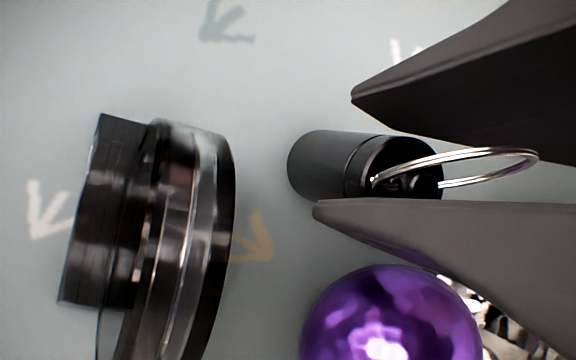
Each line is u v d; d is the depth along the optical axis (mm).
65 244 113
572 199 165
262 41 122
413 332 103
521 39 64
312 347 112
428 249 62
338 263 138
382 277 114
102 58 110
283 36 123
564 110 74
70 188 112
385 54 133
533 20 62
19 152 107
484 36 69
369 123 135
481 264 55
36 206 110
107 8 109
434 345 103
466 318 111
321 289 137
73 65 108
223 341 130
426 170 93
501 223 55
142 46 113
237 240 127
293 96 127
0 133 105
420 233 65
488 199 152
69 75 108
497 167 152
